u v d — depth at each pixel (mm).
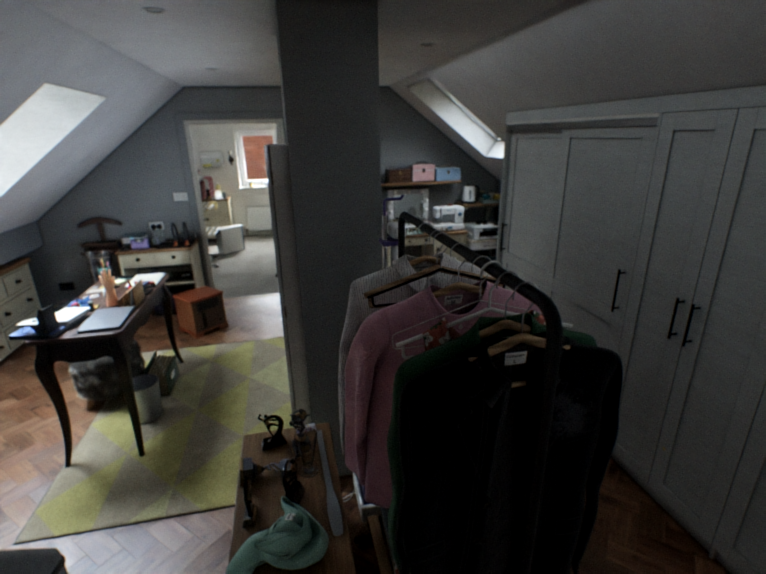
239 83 4213
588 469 919
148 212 4637
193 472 2479
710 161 1733
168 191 4611
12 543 2061
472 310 1068
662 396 2074
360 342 1051
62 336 2345
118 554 1998
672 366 2003
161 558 1976
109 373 2990
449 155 5137
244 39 2351
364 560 1948
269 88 4496
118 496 2319
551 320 672
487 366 781
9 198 3281
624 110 2145
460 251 998
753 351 1635
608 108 2248
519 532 974
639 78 1925
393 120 4868
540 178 2994
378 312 1034
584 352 816
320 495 1603
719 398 1796
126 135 4270
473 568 963
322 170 1869
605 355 830
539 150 2974
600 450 920
